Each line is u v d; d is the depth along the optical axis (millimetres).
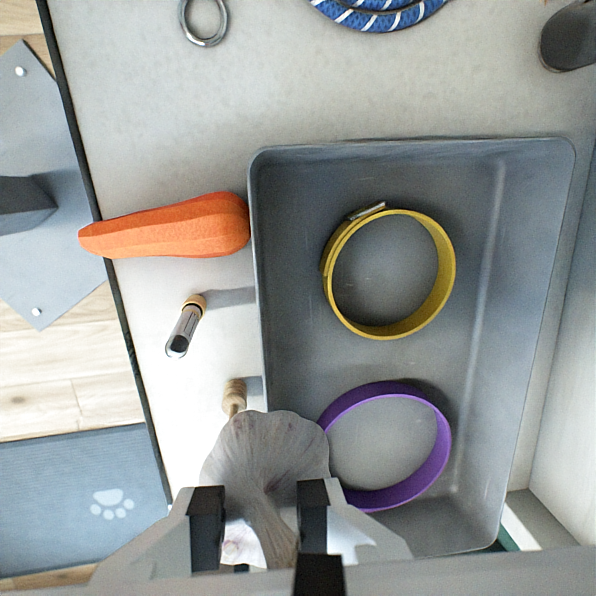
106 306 1062
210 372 290
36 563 1341
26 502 1247
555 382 331
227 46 219
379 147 197
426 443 340
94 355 1107
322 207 255
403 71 236
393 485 351
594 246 278
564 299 311
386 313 289
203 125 231
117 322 1082
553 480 346
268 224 254
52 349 1084
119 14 207
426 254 277
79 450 1205
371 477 346
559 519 344
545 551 75
